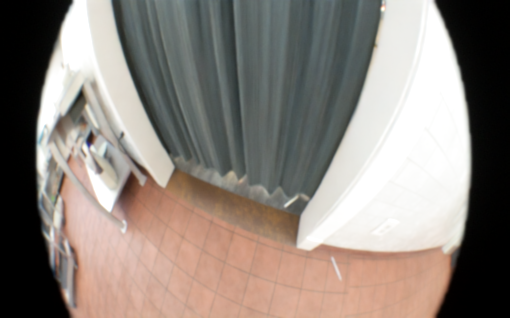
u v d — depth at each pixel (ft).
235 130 2.120
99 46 0.719
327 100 1.363
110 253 1.975
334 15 0.741
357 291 1.748
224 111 1.944
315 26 0.937
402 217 0.918
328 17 0.778
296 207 2.769
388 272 1.697
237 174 2.816
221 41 1.238
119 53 1.165
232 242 2.476
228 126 2.031
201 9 1.097
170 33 1.252
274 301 1.933
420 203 0.655
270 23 1.033
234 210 2.770
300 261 2.250
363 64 0.940
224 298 1.967
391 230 1.165
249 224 2.628
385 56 0.482
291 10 0.836
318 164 2.118
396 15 0.256
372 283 1.724
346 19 0.769
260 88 1.541
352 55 0.980
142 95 2.163
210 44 1.413
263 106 1.700
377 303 1.438
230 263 2.285
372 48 0.776
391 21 0.325
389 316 1.092
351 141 1.024
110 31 0.814
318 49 1.020
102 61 0.884
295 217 2.656
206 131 2.238
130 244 2.245
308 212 2.128
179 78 1.698
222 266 2.255
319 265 2.170
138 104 1.889
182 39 1.316
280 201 2.849
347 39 0.905
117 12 0.868
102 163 1.803
